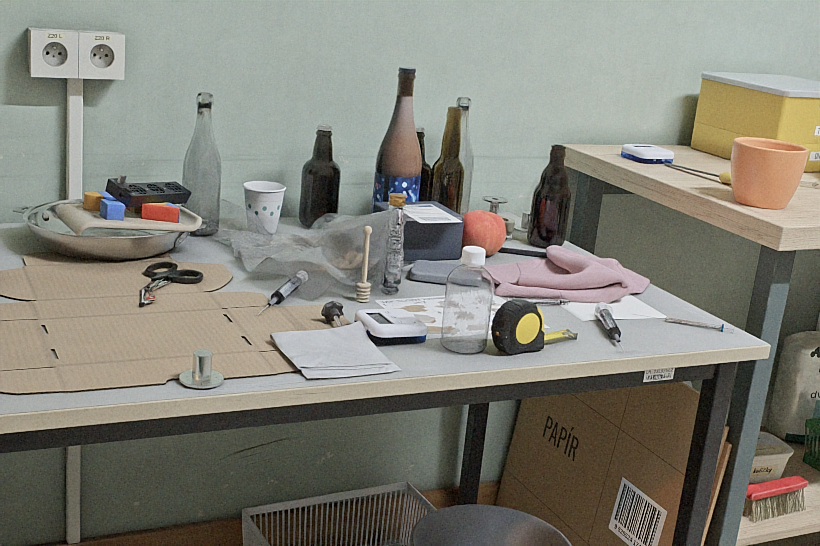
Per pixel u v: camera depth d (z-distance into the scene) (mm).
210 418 1267
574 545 2160
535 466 2300
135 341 1346
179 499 2116
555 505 2226
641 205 2373
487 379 1374
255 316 1472
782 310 1771
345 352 1372
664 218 2411
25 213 1694
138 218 1667
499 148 2179
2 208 1811
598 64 2217
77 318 1403
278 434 2165
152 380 1238
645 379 1534
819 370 2459
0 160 1787
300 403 1271
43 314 1405
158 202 1697
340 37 1969
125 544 2077
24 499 1983
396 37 2014
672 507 1922
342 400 1335
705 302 2539
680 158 2181
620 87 2256
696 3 2272
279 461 2185
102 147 1850
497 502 2416
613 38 2213
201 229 1698
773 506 2171
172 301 1499
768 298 1751
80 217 1629
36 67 1724
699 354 1515
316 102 1987
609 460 2086
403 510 2275
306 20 1932
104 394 1197
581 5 2158
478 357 1412
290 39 1931
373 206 1860
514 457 2372
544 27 2138
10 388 1182
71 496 2001
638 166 2051
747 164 1771
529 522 1887
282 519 2142
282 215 2027
